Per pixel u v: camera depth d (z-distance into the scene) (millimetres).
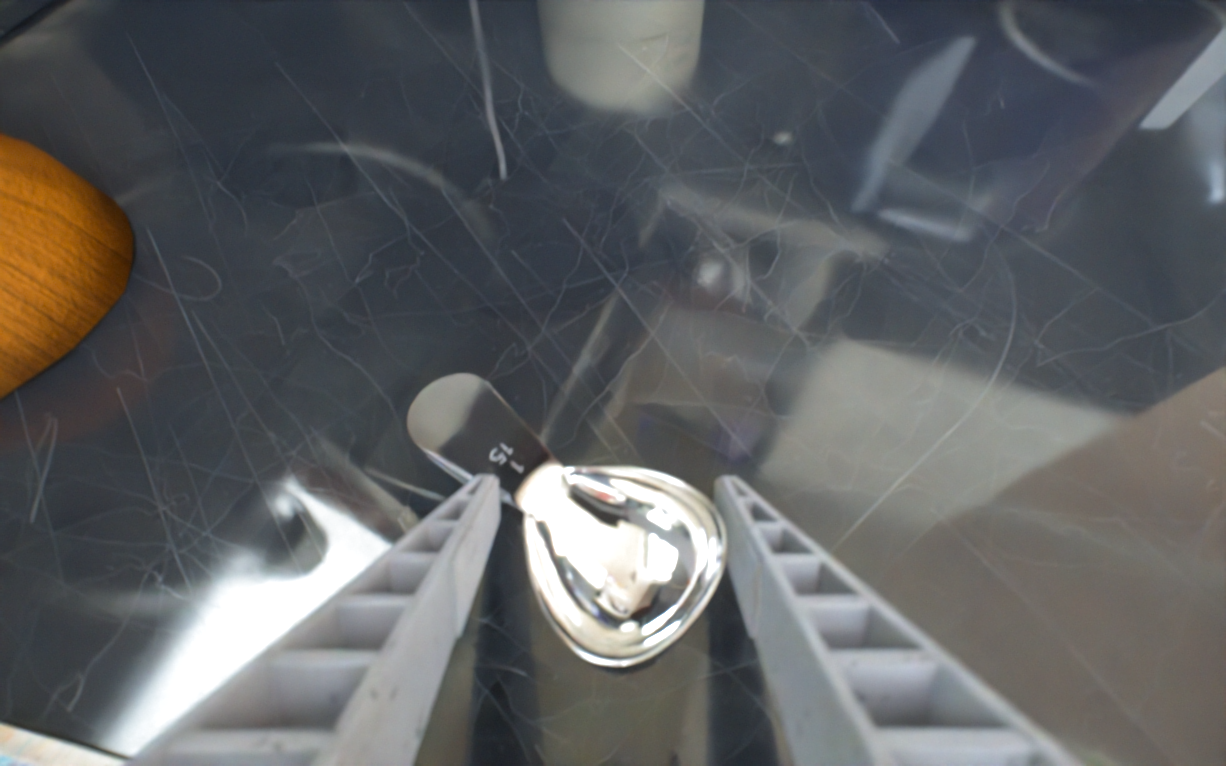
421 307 178
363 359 169
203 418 161
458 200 199
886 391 160
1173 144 205
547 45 241
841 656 74
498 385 164
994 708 65
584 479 141
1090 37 236
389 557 98
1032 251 183
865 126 213
